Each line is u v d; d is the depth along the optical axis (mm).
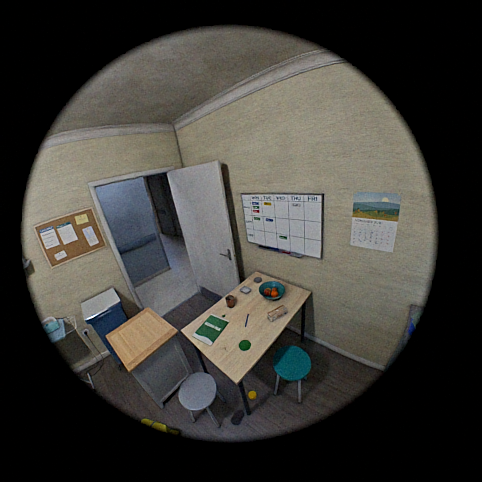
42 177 1489
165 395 1552
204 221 2305
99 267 2018
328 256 1531
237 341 1387
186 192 2335
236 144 1791
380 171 1052
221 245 2252
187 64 1001
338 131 1140
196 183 2131
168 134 2358
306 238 1610
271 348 2017
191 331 1547
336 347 1784
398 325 1247
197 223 2429
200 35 720
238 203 2072
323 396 1415
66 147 1601
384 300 1292
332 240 1457
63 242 1716
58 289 1724
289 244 1764
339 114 1093
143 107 1553
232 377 1124
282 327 1438
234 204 2125
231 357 1265
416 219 982
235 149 1823
